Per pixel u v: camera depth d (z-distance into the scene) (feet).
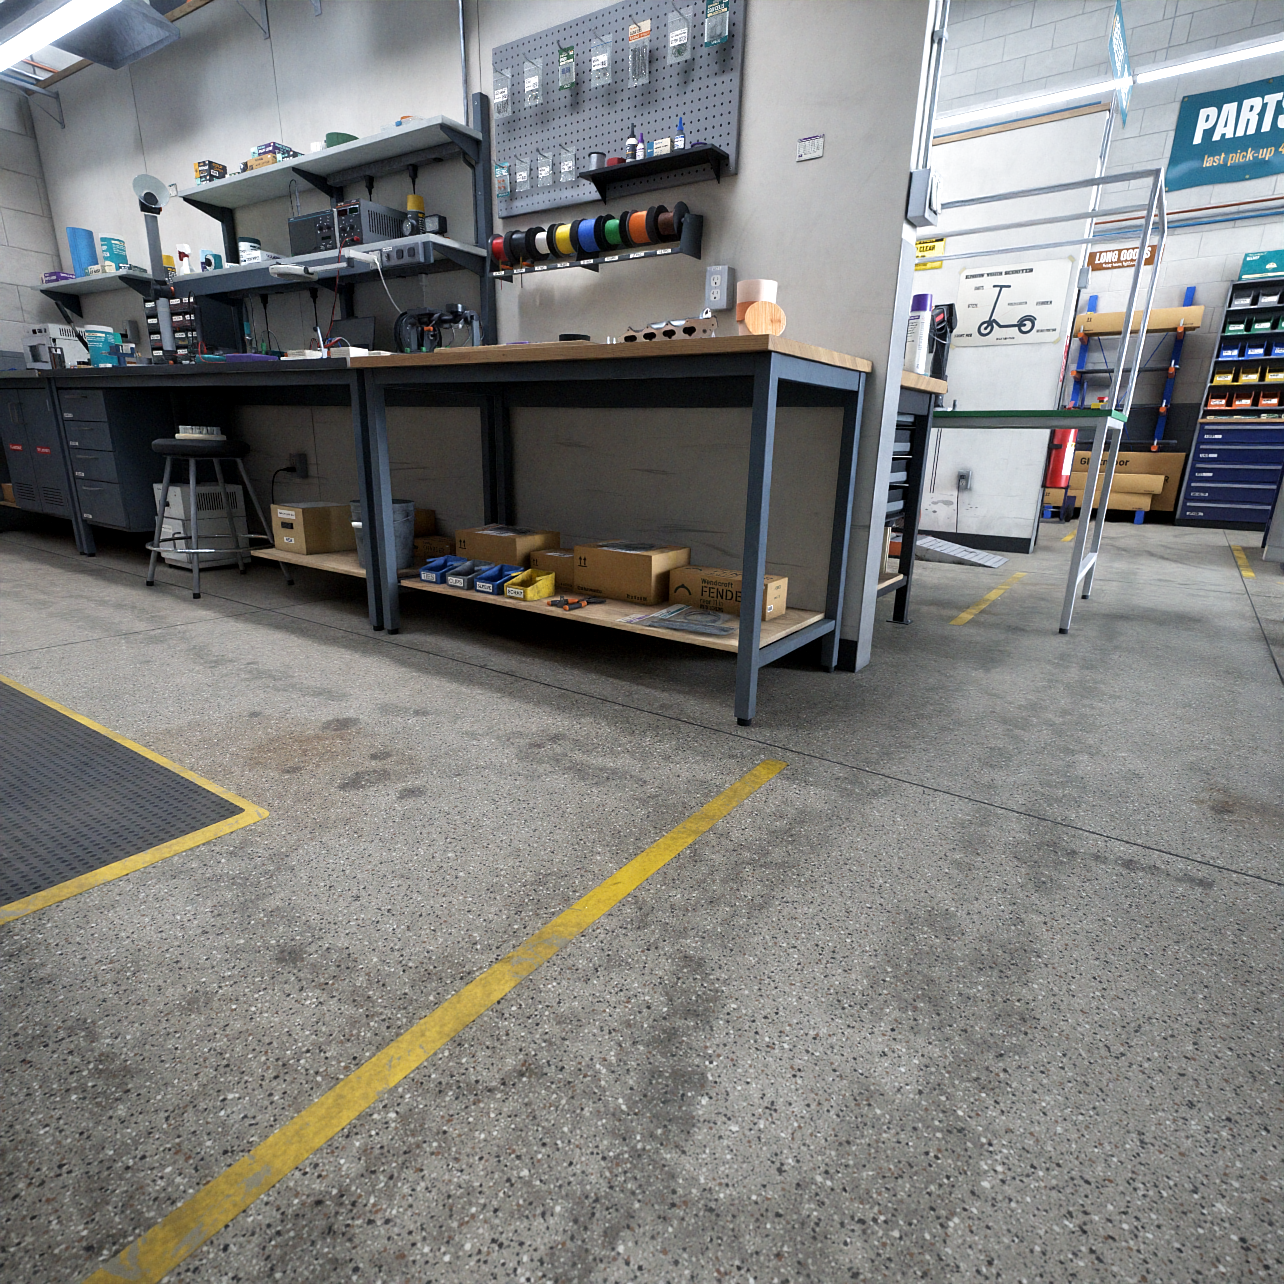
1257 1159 2.542
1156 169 7.936
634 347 5.758
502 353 6.525
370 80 9.645
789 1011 3.082
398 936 3.477
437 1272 2.125
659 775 5.165
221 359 9.448
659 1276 2.125
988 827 4.592
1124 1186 2.427
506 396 9.245
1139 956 3.490
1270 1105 2.747
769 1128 2.569
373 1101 2.636
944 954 3.451
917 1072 2.812
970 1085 2.766
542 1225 2.248
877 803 4.851
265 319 11.992
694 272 7.668
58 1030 2.936
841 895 3.865
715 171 7.172
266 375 8.839
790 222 7.023
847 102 6.550
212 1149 2.468
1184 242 21.840
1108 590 12.151
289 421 12.217
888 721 6.271
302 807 4.629
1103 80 18.932
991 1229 2.280
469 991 3.144
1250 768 5.559
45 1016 3.003
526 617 9.491
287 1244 2.193
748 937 3.523
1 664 7.195
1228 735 6.176
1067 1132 2.600
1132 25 21.591
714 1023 3.008
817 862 4.158
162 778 4.892
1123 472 22.727
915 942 3.525
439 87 9.042
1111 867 4.205
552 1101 2.648
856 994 3.187
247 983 3.178
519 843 4.273
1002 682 7.372
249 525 13.587
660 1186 2.367
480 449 9.914
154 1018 2.993
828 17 6.506
